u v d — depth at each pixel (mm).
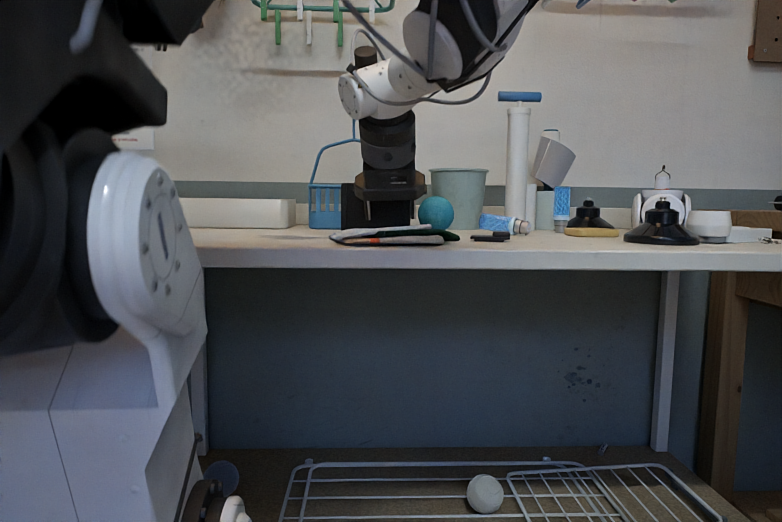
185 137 1266
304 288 1316
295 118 1273
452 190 1149
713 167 1333
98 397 339
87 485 359
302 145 1280
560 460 1293
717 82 1311
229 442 1348
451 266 725
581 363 1370
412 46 549
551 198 1199
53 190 226
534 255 728
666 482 1199
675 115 1315
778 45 1282
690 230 886
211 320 1314
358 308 1328
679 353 1379
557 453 1329
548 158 1191
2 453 342
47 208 223
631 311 1361
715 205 1343
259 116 1269
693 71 1305
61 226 227
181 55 1246
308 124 1276
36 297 224
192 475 479
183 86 1254
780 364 1395
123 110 347
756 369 1394
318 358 1336
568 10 1276
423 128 1290
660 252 737
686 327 1373
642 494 1148
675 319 1312
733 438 1325
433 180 1181
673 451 1407
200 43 1245
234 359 1327
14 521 367
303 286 1316
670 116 1314
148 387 346
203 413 1282
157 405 339
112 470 356
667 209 853
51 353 355
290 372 1337
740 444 1414
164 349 322
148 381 348
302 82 1265
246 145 1274
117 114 346
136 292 257
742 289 1259
